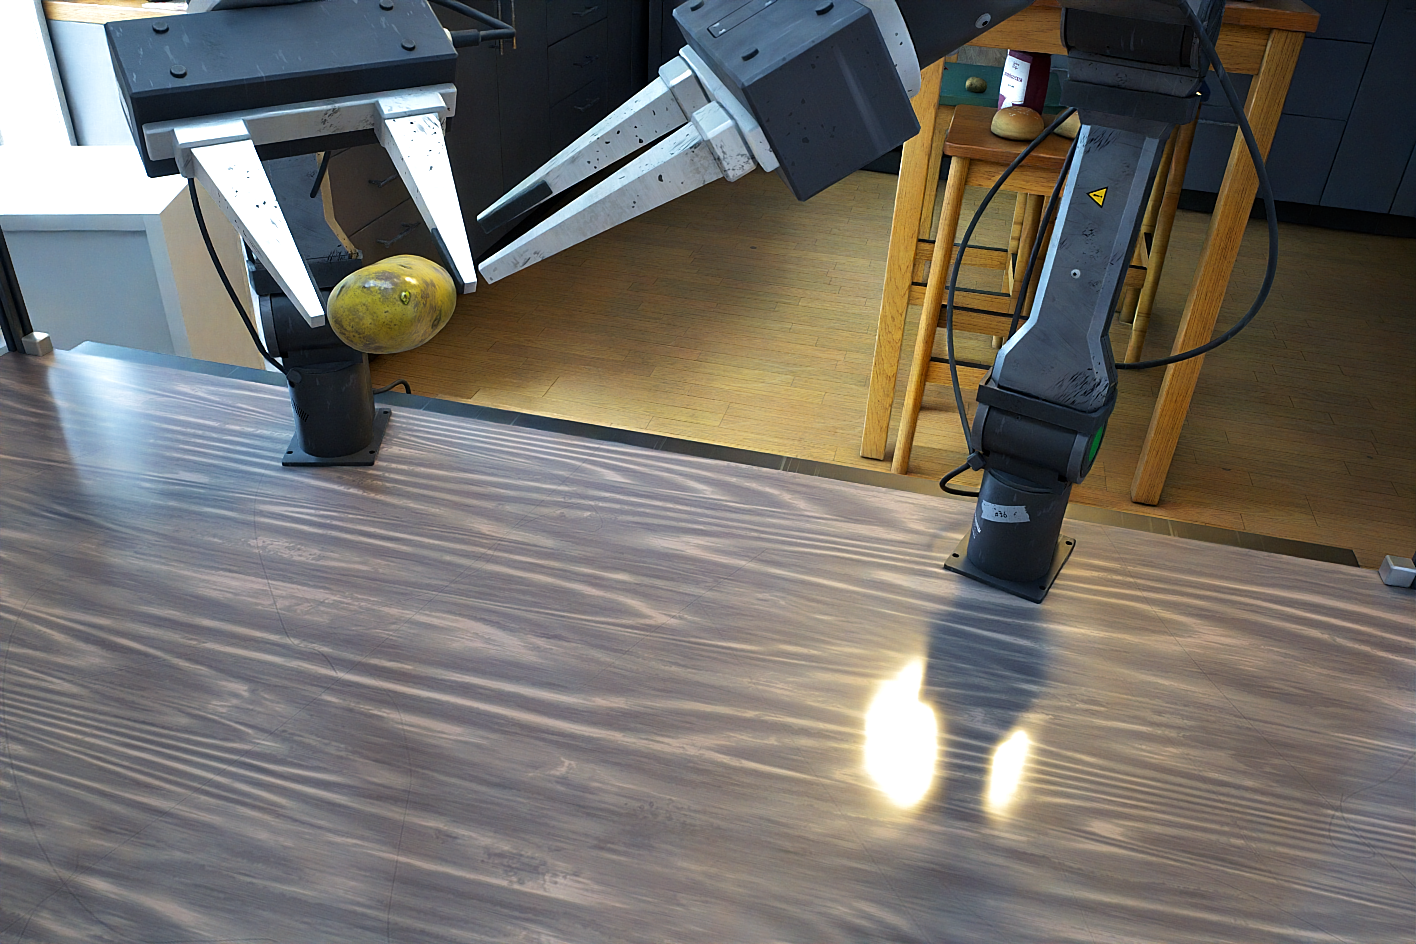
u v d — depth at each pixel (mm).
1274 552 882
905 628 777
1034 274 2951
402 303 377
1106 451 2622
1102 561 856
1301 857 619
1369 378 3035
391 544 835
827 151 352
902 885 593
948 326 842
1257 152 594
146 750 649
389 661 725
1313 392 2944
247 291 1995
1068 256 725
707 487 922
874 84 343
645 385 2804
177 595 772
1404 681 751
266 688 698
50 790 620
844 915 576
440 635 749
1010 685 732
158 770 637
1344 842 629
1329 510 2443
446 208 450
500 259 388
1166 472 2371
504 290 3280
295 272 414
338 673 713
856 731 690
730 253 3620
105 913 555
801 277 3470
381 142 476
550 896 578
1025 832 627
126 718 670
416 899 572
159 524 843
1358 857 621
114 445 937
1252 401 2881
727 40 376
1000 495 793
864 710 706
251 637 739
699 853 606
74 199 1616
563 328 3072
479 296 3235
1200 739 696
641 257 3555
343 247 866
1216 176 4091
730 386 2820
